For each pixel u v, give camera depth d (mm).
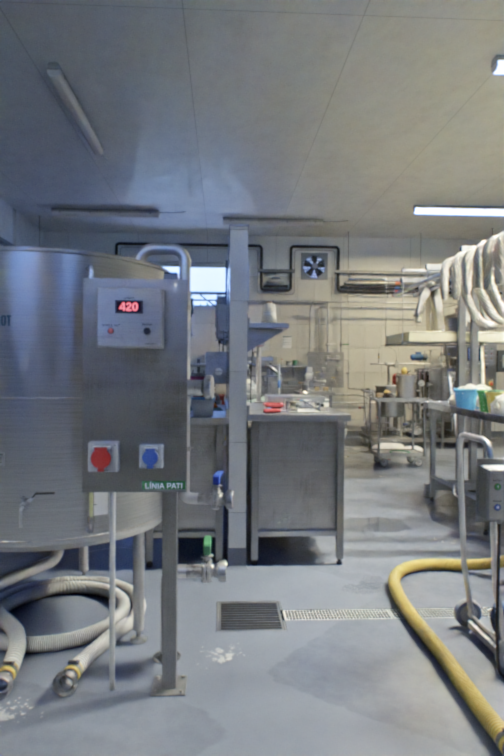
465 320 4908
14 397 1979
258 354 3938
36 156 5869
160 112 4850
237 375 3110
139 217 7790
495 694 1921
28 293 1977
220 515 3148
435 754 1617
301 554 3376
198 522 3183
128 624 2329
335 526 3226
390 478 5805
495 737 1622
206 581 2123
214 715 1793
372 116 4899
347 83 4341
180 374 1911
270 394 4092
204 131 5229
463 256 3872
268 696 1900
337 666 2096
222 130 5205
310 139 5393
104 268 2077
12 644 2045
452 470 6303
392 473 6092
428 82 4318
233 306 3102
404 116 4895
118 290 1827
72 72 4207
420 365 9405
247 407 3120
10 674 1913
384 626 2428
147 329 1829
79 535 2043
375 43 3810
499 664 2039
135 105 4725
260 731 1715
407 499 4853
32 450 1987
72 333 2020
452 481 4798
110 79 4305
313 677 2020
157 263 9208
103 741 1664
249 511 3619
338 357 9101
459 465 2364
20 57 4010
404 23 3589
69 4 3424
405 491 5178
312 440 3211
